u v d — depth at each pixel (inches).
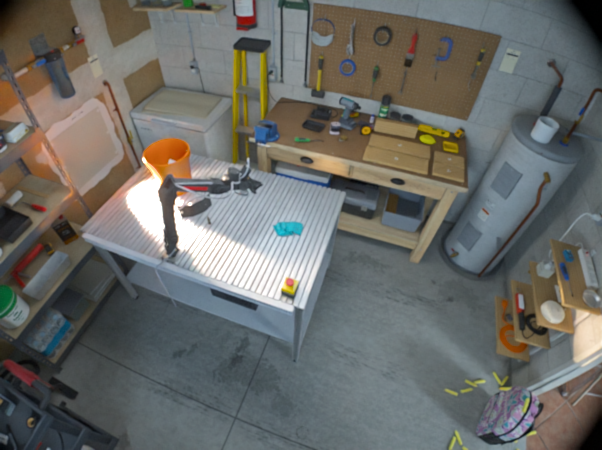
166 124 96.92
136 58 97.82
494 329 88.26
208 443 69.43
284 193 76.64
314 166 89.23
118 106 97.20
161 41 101.97
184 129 97.97
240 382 78.82
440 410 74.38
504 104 80.18
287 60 93.34
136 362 81.12
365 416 73.87
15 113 66.47
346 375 80.33
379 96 90.86
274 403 75.73
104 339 84.79
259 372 80.55
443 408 74.66
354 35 80.90
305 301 57.94
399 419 73.29
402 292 96.37
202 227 69.17
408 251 106.63
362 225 101.01
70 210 90.62
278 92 102.28
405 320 90.39
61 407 66.37
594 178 65.76
